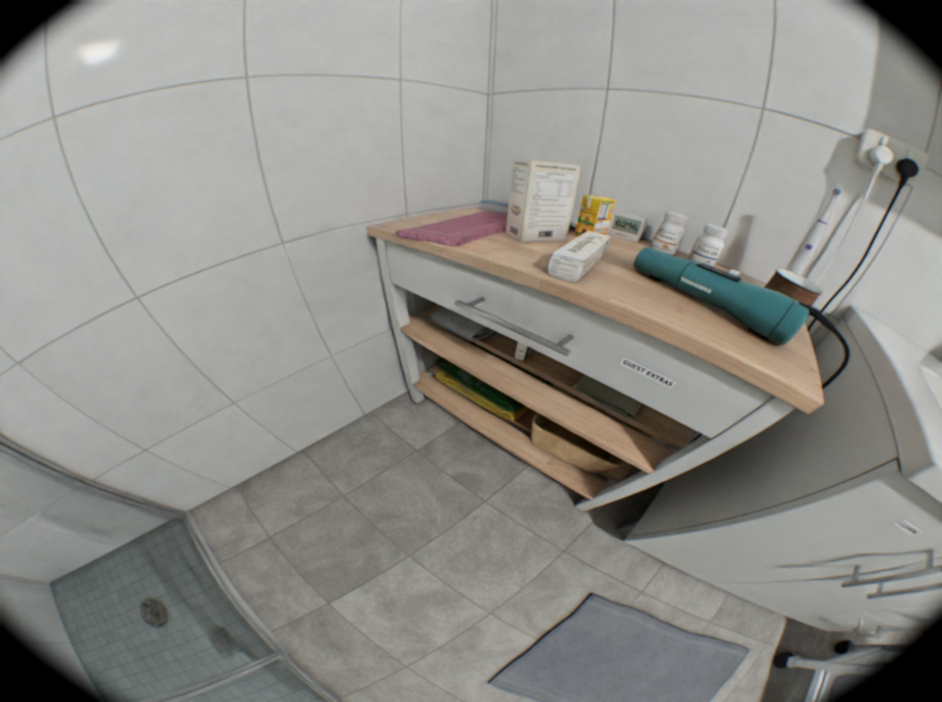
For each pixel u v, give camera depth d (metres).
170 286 0.376
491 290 0.457
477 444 0.958
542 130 0.525
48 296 0.202
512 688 0.250
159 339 0.404
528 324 0.448
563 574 0.568
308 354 0.710
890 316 0.236
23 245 0.134
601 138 0.460
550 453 0.777
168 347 0.426
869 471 0.123
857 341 0.249
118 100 0.117
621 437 0.504
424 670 0.308
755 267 0.421
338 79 0.314
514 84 0.461
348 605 0.468
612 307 0.318
